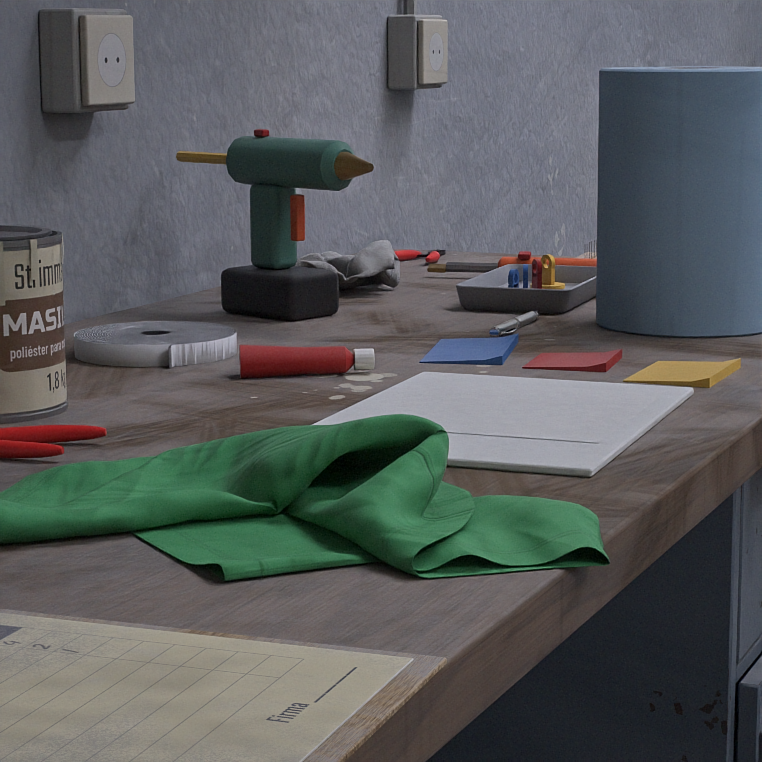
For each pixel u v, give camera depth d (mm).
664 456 1261
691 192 1728
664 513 1164
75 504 1119
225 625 904
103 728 757
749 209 1741
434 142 2690
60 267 1411
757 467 1385
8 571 998
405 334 1783
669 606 1495
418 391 1461
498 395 1443
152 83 1993
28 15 1784
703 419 1382
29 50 1789
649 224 1746
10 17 1759
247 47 2174
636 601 1506
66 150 1856
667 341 1734
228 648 855
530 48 3019
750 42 4321
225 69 2131
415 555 1005
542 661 1547
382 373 1578
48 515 1048
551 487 1177
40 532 1045
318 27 2335
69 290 1877
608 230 1787
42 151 1819
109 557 1024
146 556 1025
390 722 796
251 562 981
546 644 975
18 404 1384
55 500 1138
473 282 1989
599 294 1816
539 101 3073
